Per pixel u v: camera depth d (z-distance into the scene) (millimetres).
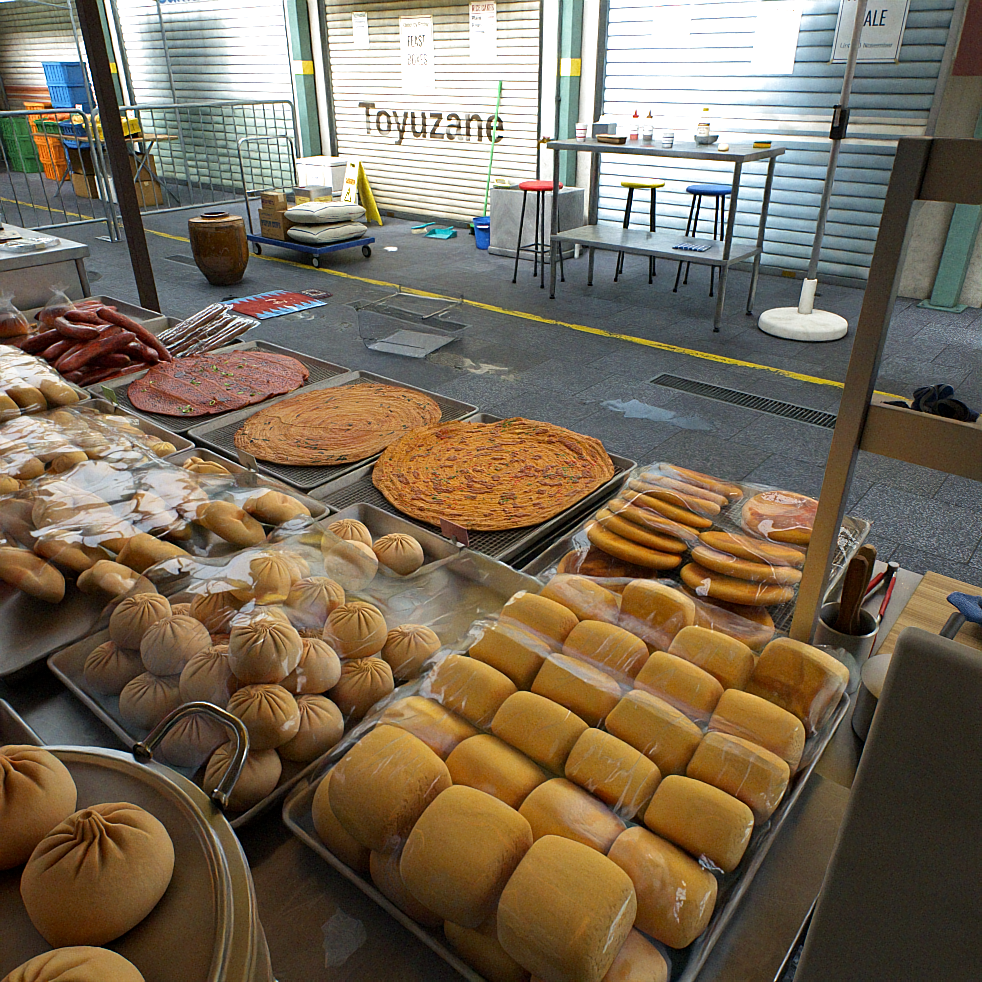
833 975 356
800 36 5247
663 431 3434
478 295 5461
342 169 7942
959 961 309
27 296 2711
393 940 729
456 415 1924
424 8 7080
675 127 6010
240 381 2017
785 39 5308
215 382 2036
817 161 5460
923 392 856
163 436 1654
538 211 5667
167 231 7615
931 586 1289
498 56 6777
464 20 6849
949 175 721
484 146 7199
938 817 292
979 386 3891
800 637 989
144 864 335
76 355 2046
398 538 1239
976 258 5022
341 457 1651
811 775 895
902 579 1345
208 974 315
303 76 8059
